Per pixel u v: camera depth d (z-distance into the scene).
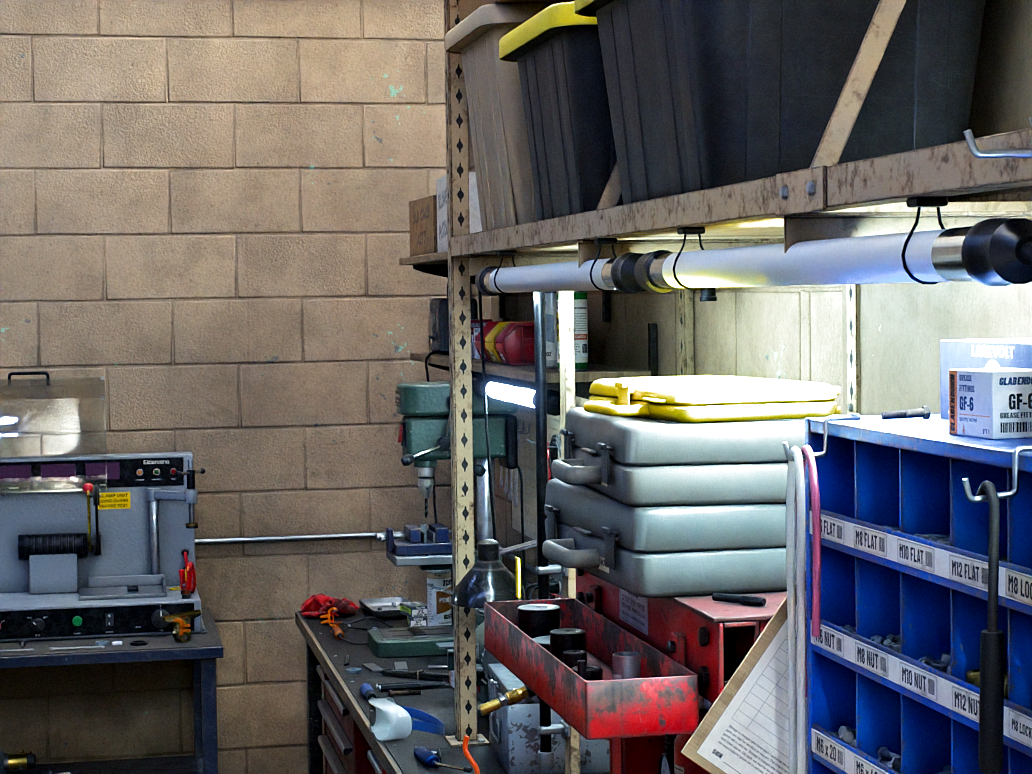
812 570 1.948
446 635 5.255
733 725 1.960
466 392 4.153
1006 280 1.631
